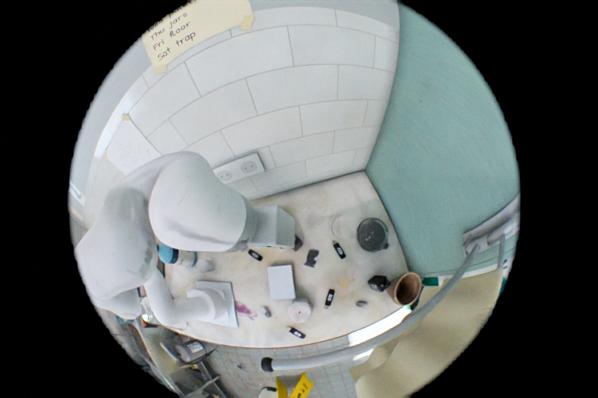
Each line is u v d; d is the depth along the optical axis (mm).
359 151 474
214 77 166
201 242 96
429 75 102
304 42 142
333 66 197
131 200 70
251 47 134
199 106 207
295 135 360
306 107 289
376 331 809
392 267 392
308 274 432
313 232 497
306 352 812
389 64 172
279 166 455
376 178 513
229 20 61
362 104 295
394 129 316
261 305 395
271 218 173
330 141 406
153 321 186
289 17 83
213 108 226
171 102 163
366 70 201
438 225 234
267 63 175
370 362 122
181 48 71
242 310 387
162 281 223
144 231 73
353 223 491
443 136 158
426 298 163
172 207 70
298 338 324
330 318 349
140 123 148
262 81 208
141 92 91
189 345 500
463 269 78
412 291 282
